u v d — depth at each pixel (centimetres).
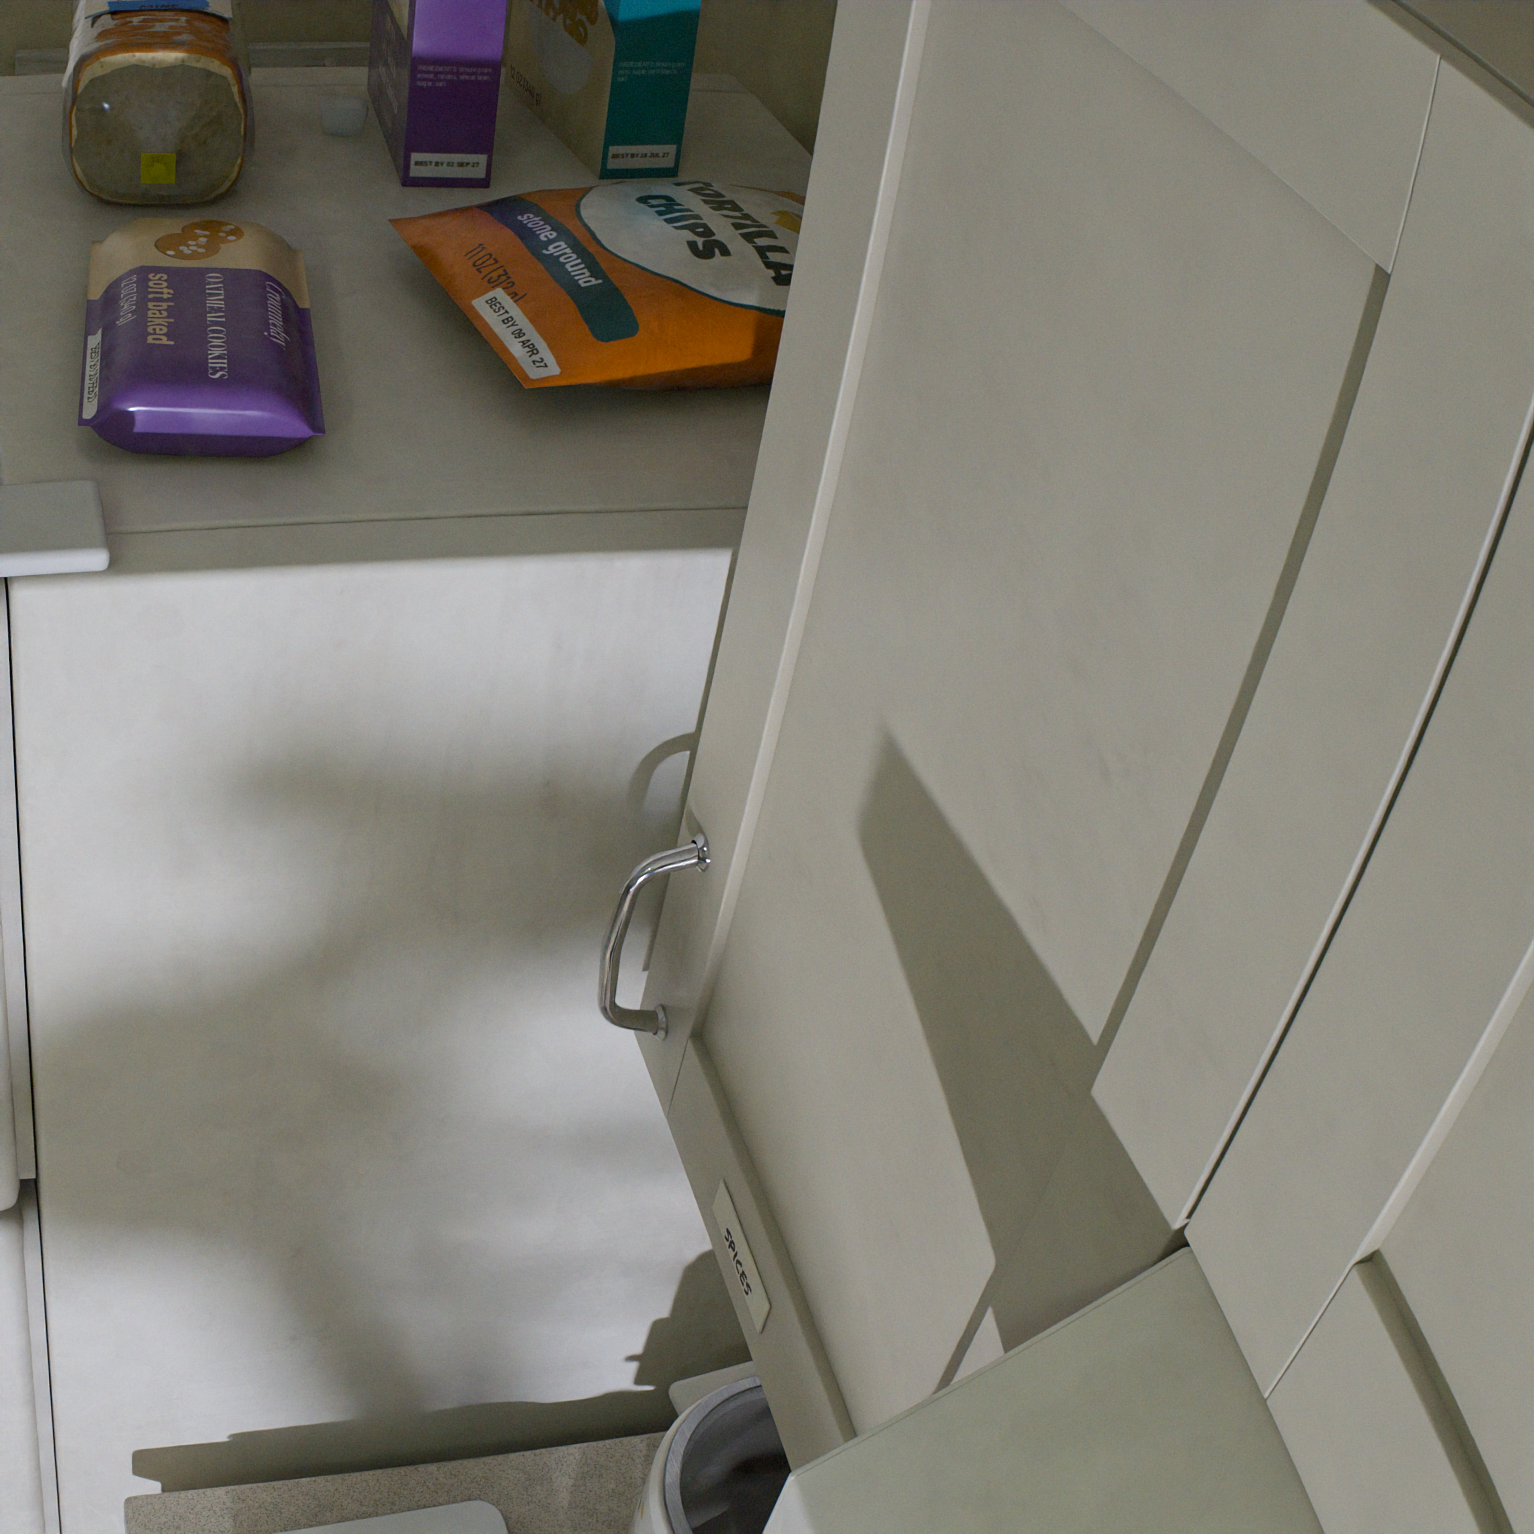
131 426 107.5
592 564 104.6
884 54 76.9
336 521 106.2
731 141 148.4
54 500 103.9
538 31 146.3
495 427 113.6
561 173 141.4
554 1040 128.6
